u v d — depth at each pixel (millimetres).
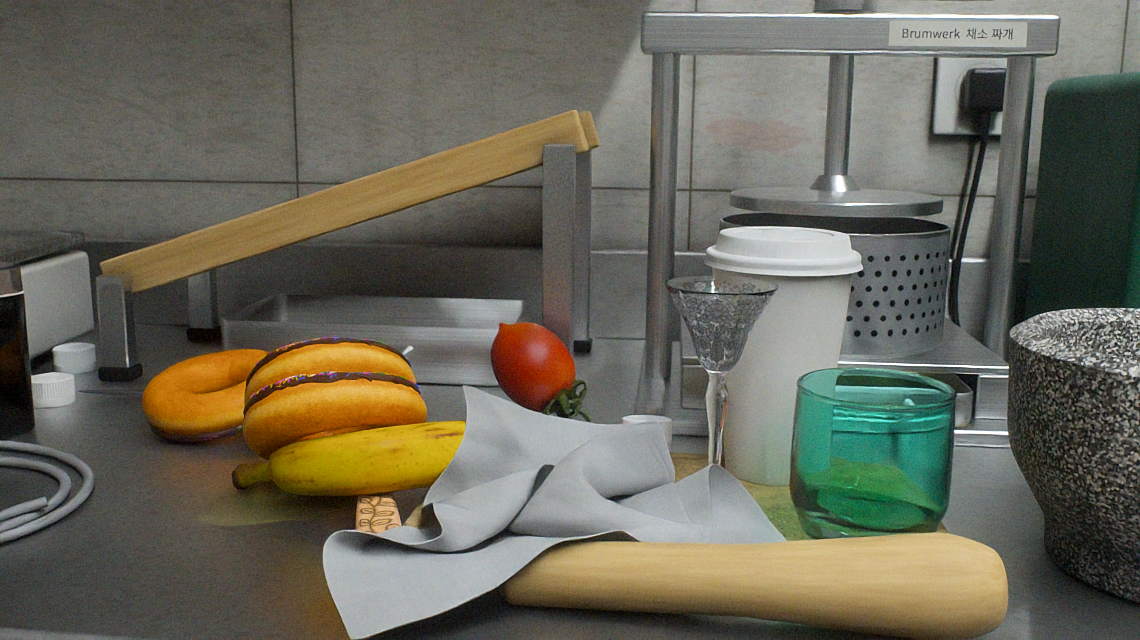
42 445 697
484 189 1047
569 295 815
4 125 1081
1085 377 465
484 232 1056
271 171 1064
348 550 475
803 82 999
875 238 738
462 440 578
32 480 631
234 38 1042
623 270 1035
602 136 1026
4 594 482
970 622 430
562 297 816
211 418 691
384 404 570
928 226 846
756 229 651
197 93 1056
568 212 803
